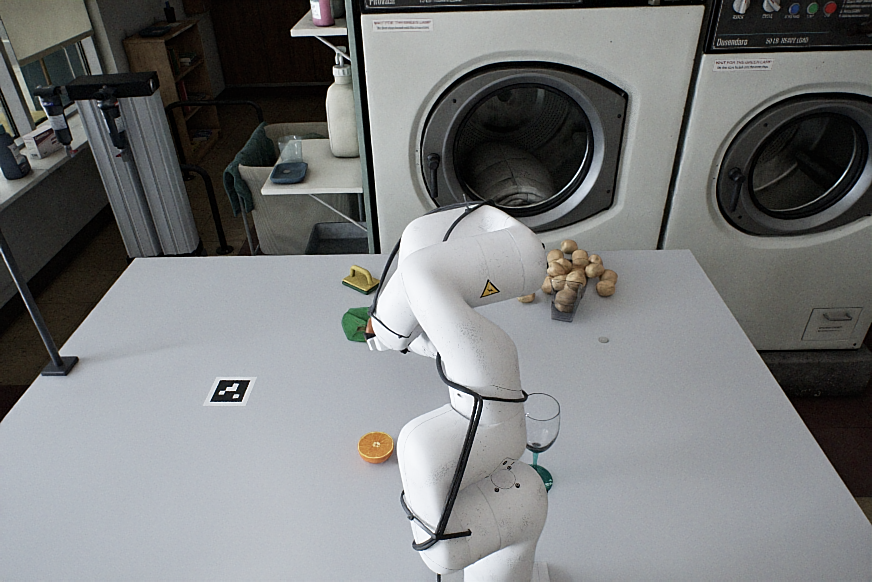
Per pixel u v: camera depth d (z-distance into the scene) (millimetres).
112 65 3956
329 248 2462
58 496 1158
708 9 1712
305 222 2666
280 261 1859
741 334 1508
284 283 1756
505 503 735
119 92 2455
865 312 2234
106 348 1528
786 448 1207
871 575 987
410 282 683
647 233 2059
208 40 5543
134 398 1376
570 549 1039
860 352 2330
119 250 3532
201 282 1772
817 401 2385
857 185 1978
